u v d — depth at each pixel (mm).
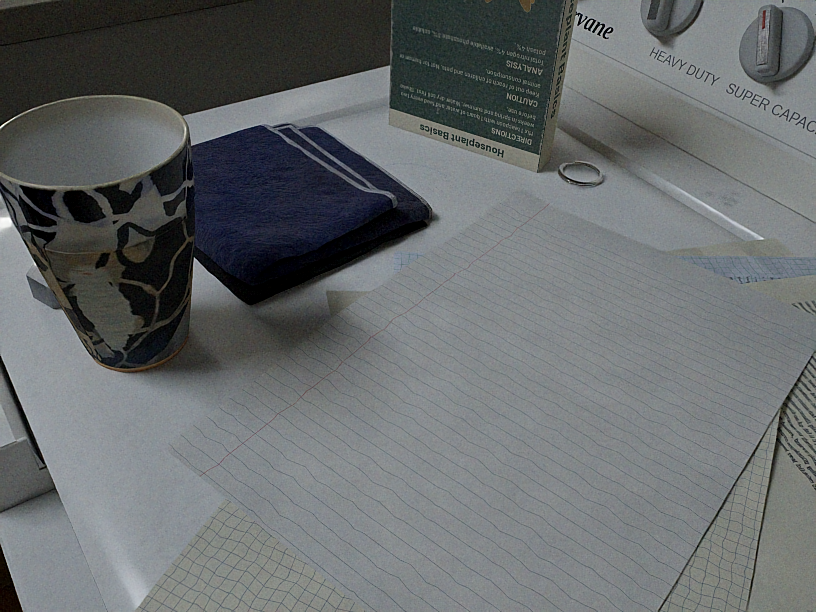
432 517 334
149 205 328
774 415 381
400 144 585
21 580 352
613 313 441
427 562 318
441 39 543
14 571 355
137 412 376
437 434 368
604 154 599
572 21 507
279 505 337
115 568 314
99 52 888
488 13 514
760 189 554
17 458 367
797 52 530
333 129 599
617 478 352
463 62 543
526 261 477
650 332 430
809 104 531
